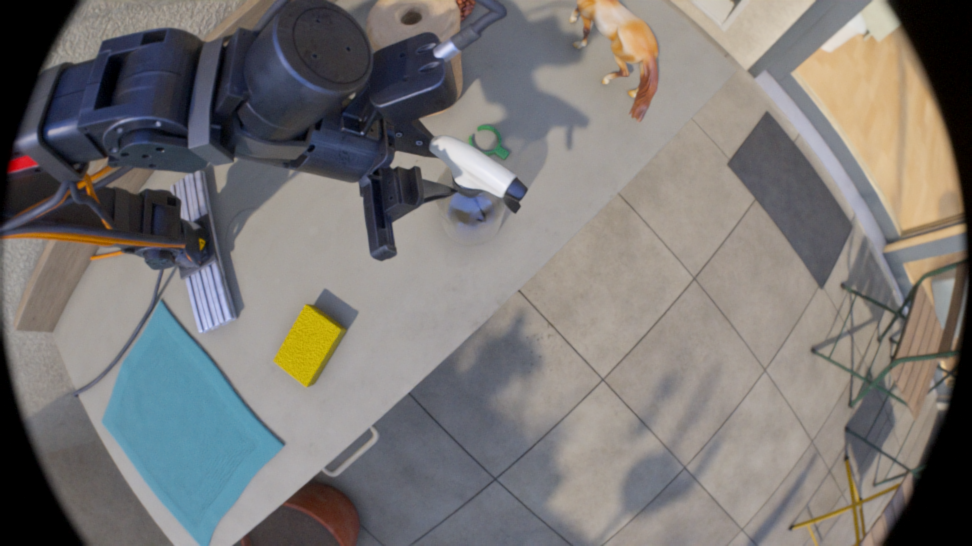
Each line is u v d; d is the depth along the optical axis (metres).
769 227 1.450
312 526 1.021
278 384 0.501
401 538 1.289
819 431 1.347
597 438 1.347
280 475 0.485
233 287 0.515
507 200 0.362
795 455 1.334
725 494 1.317
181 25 0.410
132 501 0.896
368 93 0.246
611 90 0.557
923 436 1.328
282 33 0.163
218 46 0.180
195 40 0.178
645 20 0.577
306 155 0.252
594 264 1.419
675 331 1.395
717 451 1.340
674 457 1.339
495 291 0.520
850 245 1.452
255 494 0.479
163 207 0.377
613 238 1.431
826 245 1.442
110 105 0.152
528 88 0.555
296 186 0.533
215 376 0.495
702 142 1.486
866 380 1.141
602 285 1.410
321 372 0.503
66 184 0.169
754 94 1.526
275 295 0.515
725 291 1.415
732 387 1.371
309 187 0.533
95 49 0.310
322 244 0.524
